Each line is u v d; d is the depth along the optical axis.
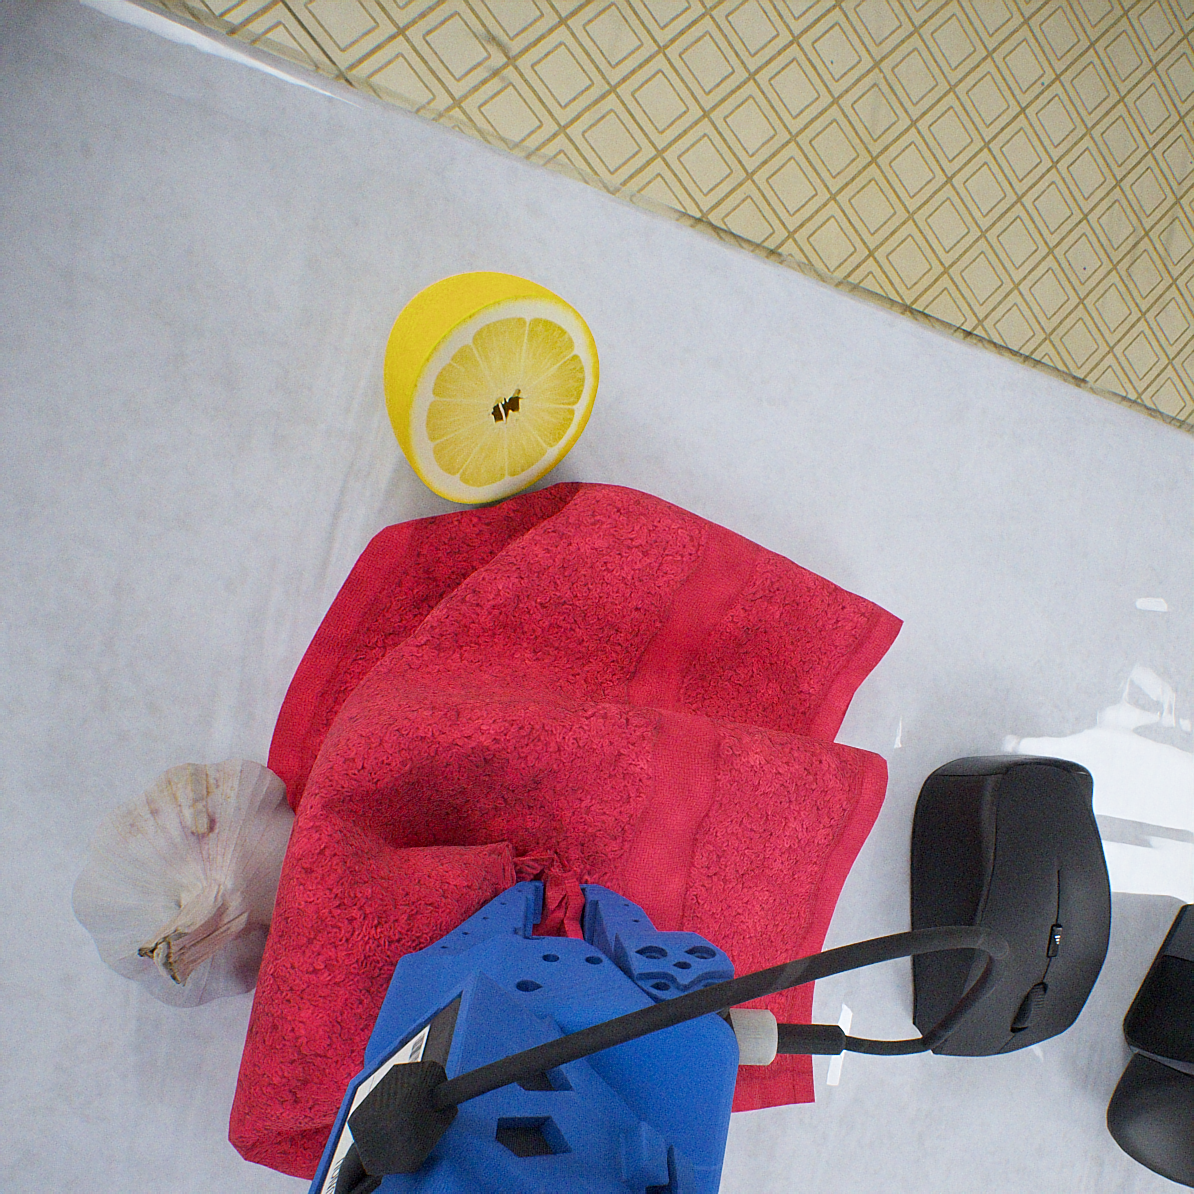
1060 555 0.365
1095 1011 0.386
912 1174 0.357
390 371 0.235
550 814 0.250
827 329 0.322
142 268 0.247
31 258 0.238
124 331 0.247
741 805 0.263
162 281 0.249
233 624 0.260
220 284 0.254
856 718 0.336
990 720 0.358
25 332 0.239
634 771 0.248
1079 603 0.370
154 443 0.251
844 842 0.284
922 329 0.336
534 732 0.238
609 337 0.295
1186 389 1.358
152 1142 0.261
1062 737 0.371
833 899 0.293
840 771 0.276
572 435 0.274
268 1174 0.272
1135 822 0.388
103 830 0.221
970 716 0.354
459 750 0.230
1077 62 1.252
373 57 0.936
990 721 0.358
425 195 0.272
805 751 0.272
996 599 0.355
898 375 0.334
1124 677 0.381
